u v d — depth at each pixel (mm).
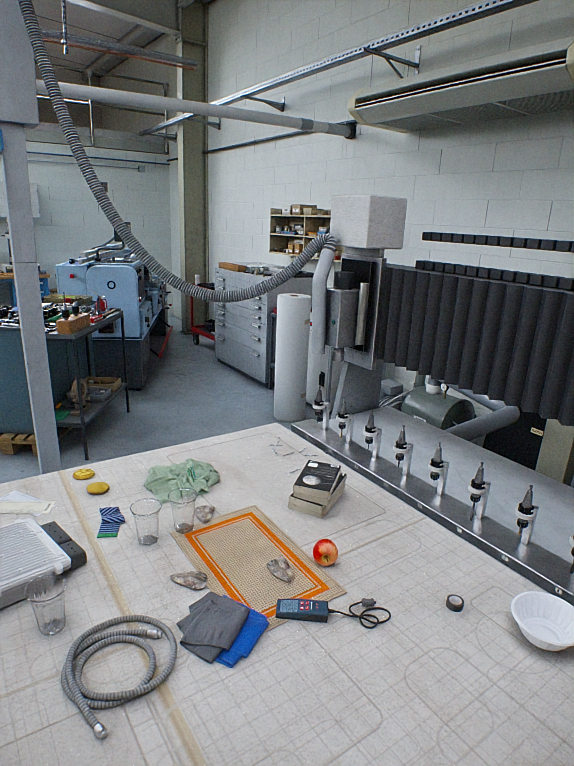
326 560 1411
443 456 2305
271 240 5618
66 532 1522
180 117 6663
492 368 1975
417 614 1259
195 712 974
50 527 1464
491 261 3638
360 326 2368
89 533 1524
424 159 3993
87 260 4702
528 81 2593
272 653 1125
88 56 9553
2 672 1031
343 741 929
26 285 2695
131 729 931
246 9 5763
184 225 7227
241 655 1102
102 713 959
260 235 6259
